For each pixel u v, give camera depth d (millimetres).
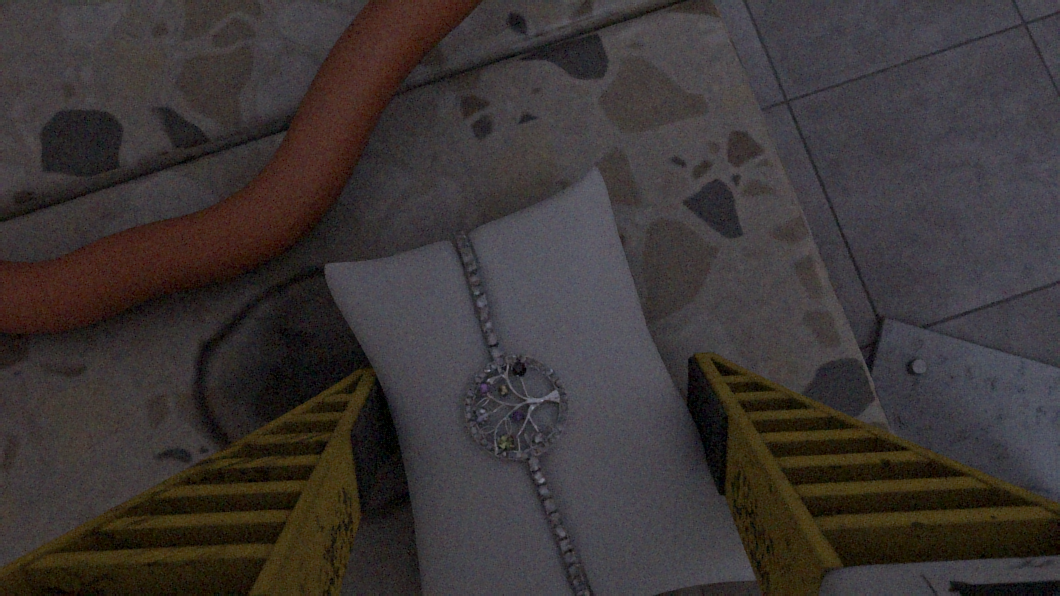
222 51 185
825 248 1028
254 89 183
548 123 178
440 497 139
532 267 144
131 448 169
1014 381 976
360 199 177
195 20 186
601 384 139
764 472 111
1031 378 975
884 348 989
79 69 185
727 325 169
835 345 167
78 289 159
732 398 134
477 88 181
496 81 181
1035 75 1059
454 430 139
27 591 97
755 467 115
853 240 1028
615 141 177
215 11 187
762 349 167
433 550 139
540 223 148
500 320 141
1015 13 1077
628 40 181
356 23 160
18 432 170
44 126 183
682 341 168
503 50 184
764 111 1065
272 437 128
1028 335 997
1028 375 976
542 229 148
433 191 177
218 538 105
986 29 1074
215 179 179
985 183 1035
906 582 86
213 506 112
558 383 137
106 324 174
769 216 173
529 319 141
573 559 133
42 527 166
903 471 112
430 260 148
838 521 98
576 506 135
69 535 102
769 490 108
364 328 148
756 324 168
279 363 170
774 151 176
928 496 105
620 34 182
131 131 182
